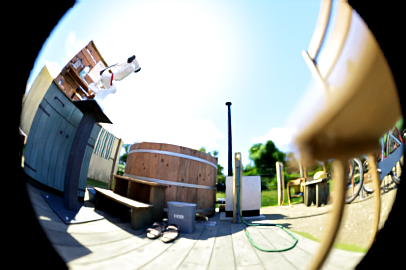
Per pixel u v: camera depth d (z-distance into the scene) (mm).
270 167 21680
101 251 187
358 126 58
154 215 910
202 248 546
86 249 124
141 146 1488
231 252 491
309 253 257
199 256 439
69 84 591
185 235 752
